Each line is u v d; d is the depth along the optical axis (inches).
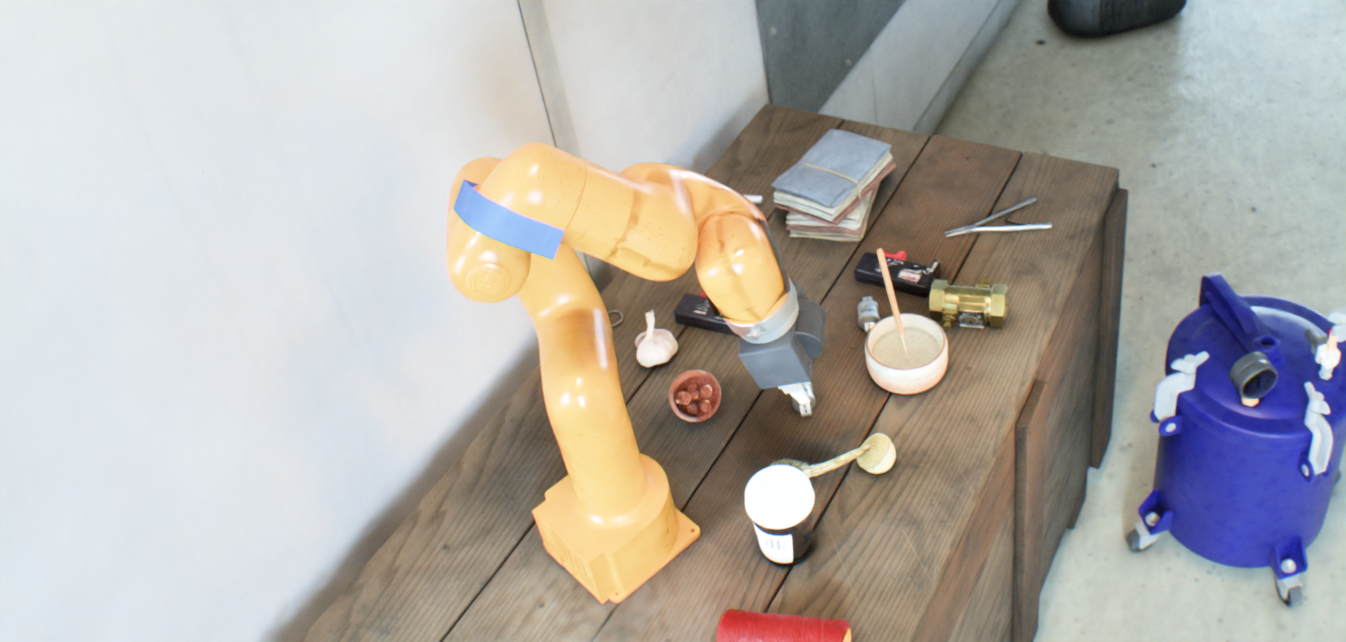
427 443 59.59
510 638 48.94
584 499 49.65
